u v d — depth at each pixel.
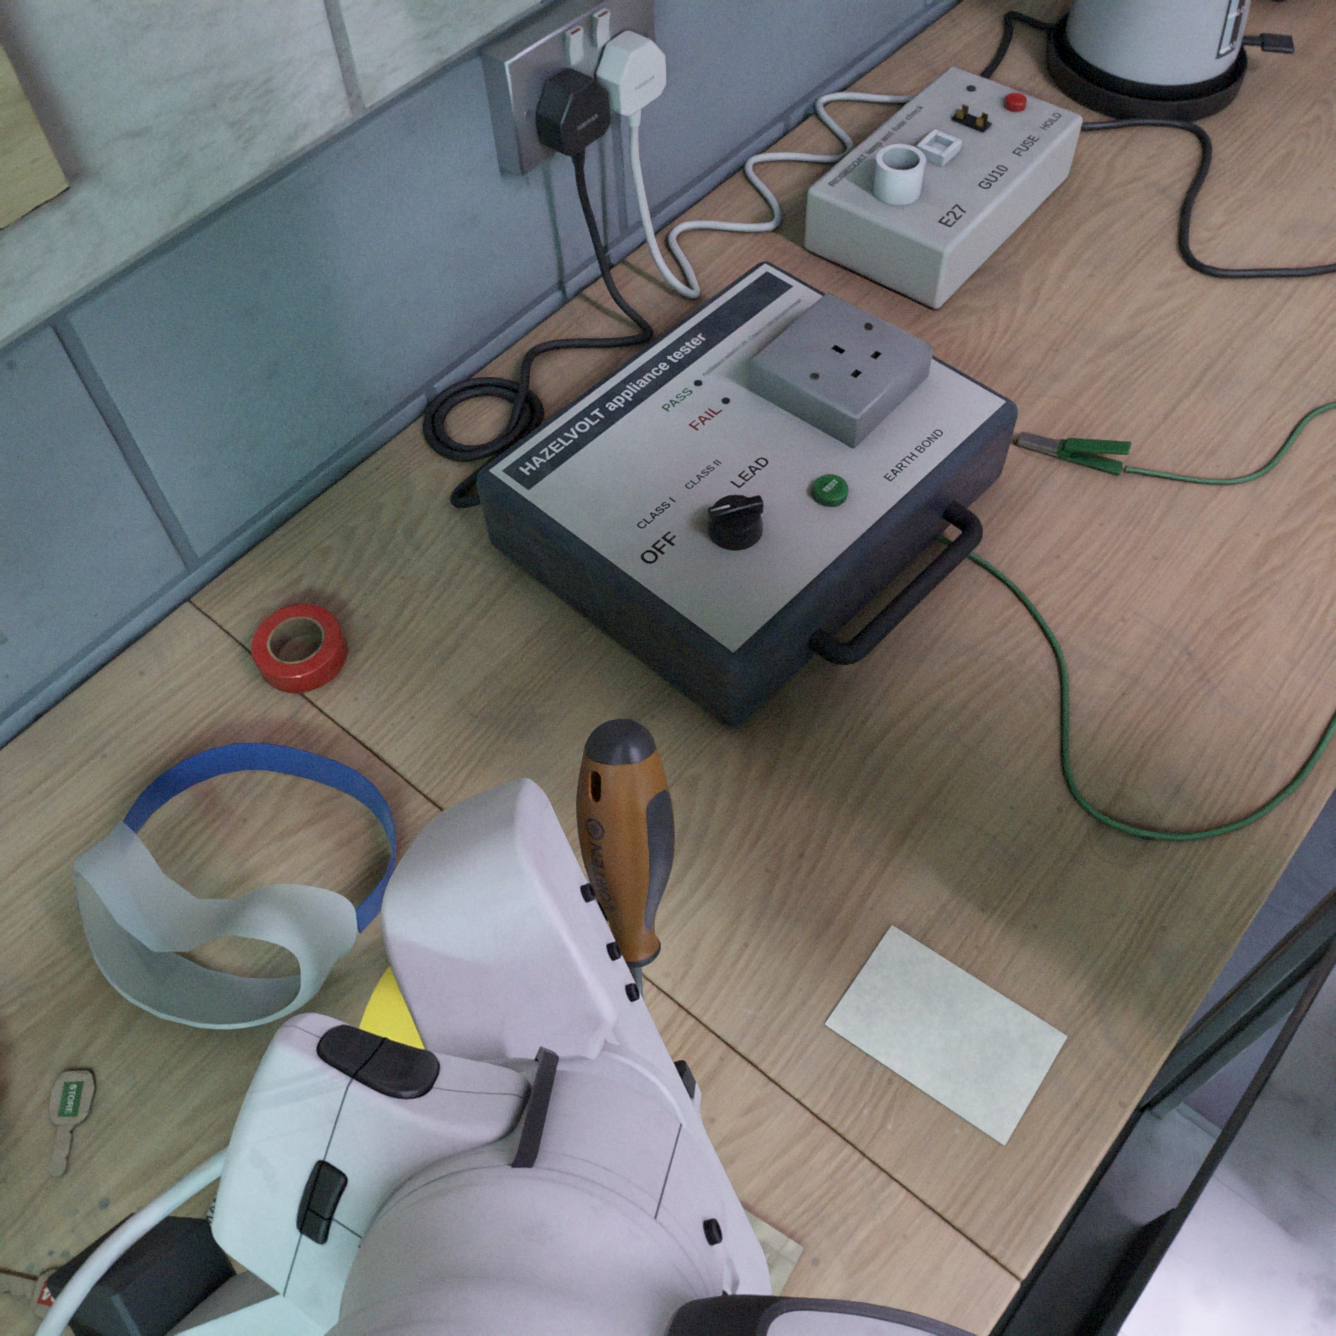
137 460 0.779
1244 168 1.076
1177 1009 0.676
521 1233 0.261
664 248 1.036
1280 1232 0.687
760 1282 0.416
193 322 0.751
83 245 0.666
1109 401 0.926
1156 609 0.822
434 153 0.828
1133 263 1.010
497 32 0.817
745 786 0.760
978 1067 0.662
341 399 0.887
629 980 0.416
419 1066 0.314
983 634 0.815
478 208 0.890
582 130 0.855
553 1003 0.351
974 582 0.838
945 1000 0.682
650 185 1.033
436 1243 0.262
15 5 0.570
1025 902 0.713
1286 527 0.857
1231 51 1.086
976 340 0.966
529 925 0.348
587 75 0.866
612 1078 0.362
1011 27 1.194
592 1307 0.243
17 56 0.584
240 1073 0.673
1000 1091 0.655
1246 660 0.798
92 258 0.675
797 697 0.793
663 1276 0.268
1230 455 0.894
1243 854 0.725
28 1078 0.674
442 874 0.358
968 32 1.203
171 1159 0.649
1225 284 0.994
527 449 0.814
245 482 0.857
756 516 0.756
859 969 0.695
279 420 0.851
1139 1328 0.663
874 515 0.775
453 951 0.351
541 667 0.811
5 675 0.783
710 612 0.738
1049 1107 0.650
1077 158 1.089
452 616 0.836
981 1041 0.669
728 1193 0.423
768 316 0.877
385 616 0.837
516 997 0.352
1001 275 1.006
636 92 0.877
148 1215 0.344
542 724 0.788
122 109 0.641
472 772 0.770
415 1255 0.261
